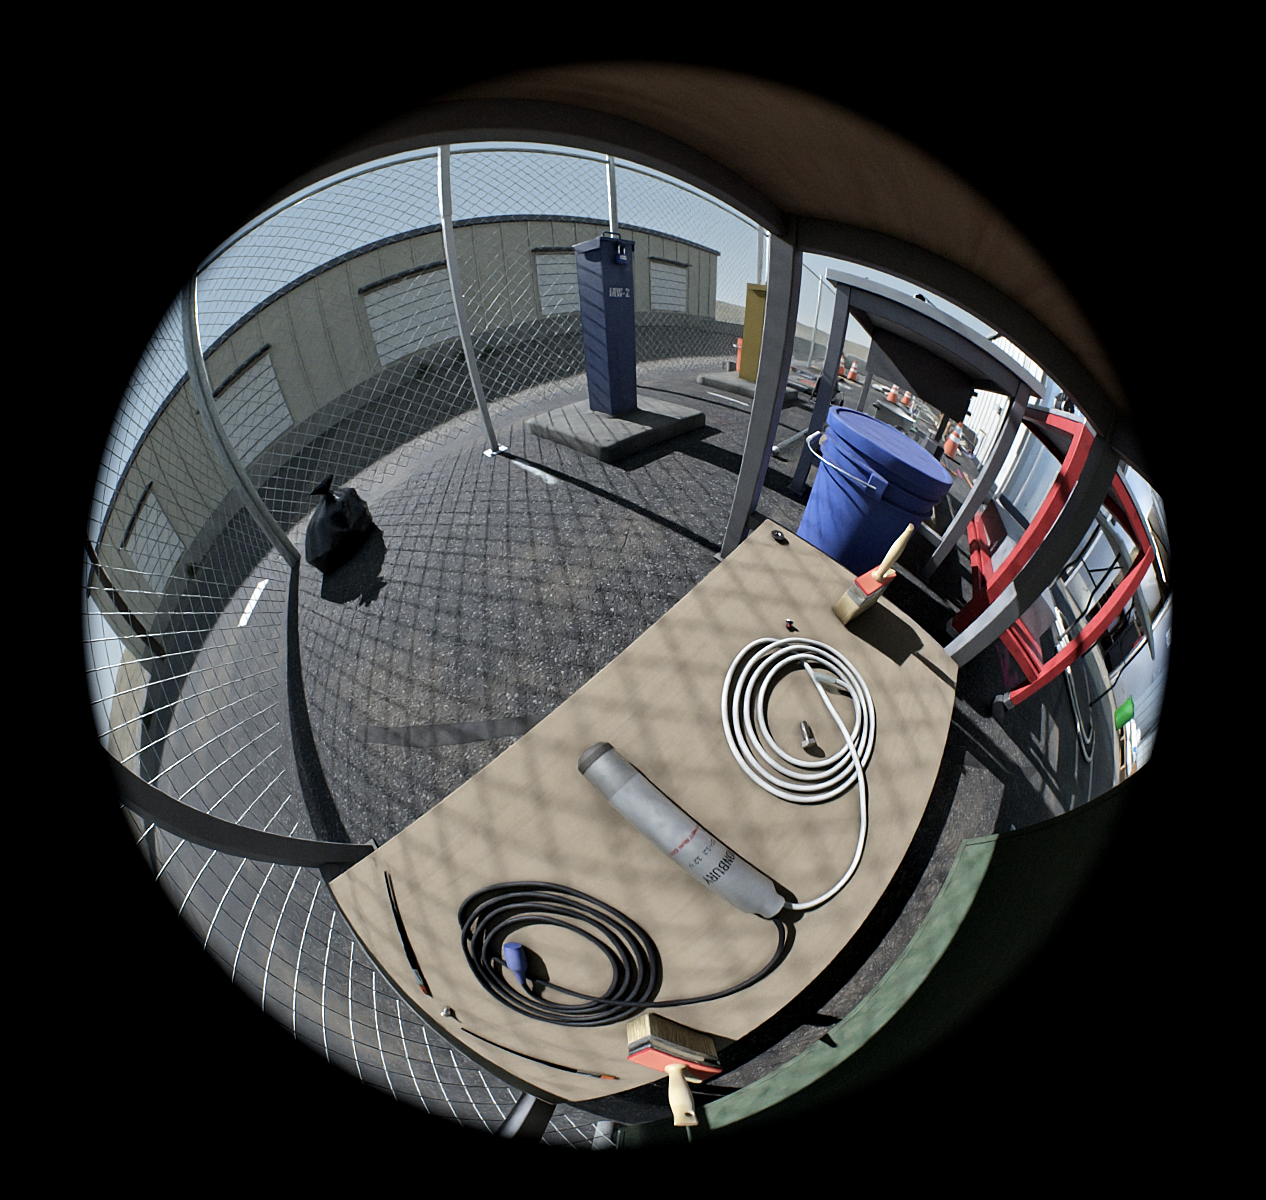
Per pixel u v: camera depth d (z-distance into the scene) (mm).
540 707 498
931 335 226
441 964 113
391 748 433
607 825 251
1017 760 227
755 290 1097
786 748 285
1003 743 284
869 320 531
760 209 95
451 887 191
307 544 662
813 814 234
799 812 239
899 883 214
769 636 373
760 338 1368
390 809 358
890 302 248
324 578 748
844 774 249
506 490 924
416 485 1051
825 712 304
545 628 596
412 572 718
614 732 312
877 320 490
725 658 359
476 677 532
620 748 301
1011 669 395
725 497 846
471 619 615
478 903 184
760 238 914
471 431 1387
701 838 210
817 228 99
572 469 975
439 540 792
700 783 273
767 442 425
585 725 317
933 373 528
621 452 988
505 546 750
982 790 247
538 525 794
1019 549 213
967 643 278
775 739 293
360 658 554
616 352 899
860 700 303
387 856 197
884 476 369
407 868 194
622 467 966
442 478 1050
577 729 314
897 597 604
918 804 201
